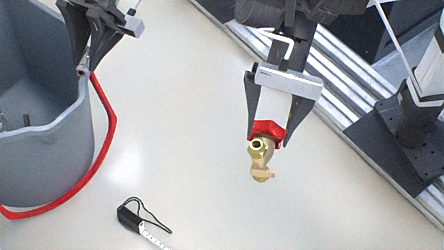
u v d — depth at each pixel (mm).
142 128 1257
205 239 1115
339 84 1296
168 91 1317
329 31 2546
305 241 1120
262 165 878
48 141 987
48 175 1067
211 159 1219
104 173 1189
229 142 1245
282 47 884
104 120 1265
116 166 1200
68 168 1098
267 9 846
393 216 1157
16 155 977
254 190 1181
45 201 1133
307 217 1150
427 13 2489
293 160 1225
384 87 1302
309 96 828
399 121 1223
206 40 1411
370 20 2295
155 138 1243
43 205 1141
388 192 1189
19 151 970
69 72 1174
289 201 1169
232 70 1360
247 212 1152
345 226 1141
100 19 905
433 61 1000
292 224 1140
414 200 1162
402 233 1136
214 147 1236
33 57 1236
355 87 1293
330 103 1273
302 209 1160
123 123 1262
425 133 1127
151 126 1260
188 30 1428
